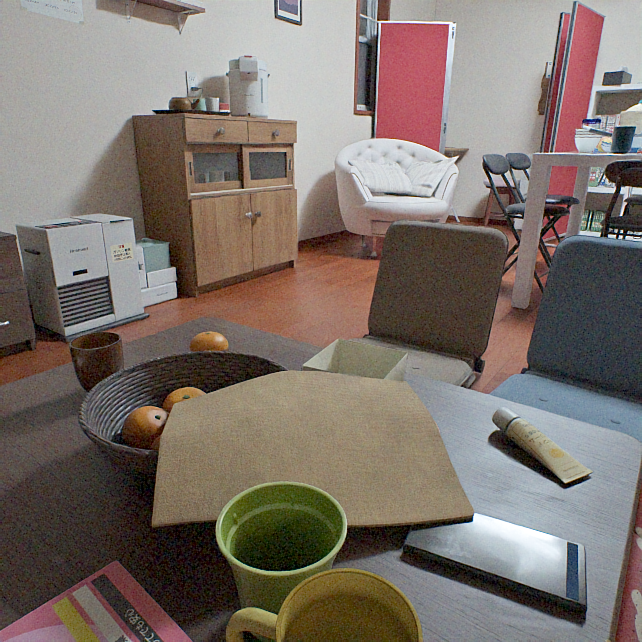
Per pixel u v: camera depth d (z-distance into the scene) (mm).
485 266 1633
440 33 3886
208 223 2420
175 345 890
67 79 2127
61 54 2087
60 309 1909
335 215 3996
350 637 329
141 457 449
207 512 407
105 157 2337
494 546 438
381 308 1809
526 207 2214
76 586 400
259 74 2637
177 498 411
